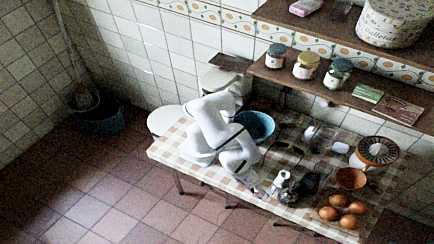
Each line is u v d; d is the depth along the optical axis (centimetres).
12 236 218.2
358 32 105.1
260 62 140.6
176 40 178.4
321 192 155.3
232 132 117.6
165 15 165.7
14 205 230.4
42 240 216.7
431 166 167.9
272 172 161.4
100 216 225.6
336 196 149.4
